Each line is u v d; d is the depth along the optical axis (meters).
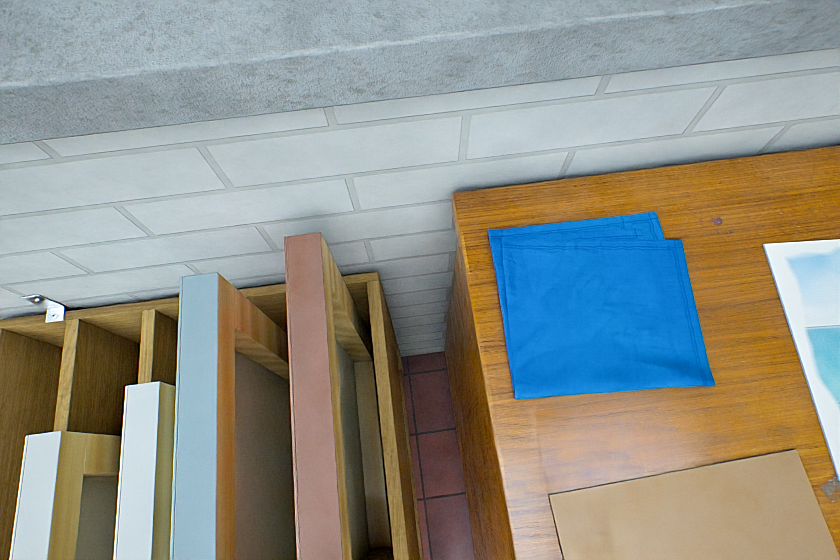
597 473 0.432
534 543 0.414
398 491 0.614
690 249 0.503
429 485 1.225
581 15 0.316
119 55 0.309
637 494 0.423
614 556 0.408
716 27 0.334
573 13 0.316
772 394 0.453
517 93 0.409
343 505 0.445
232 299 0.531
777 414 0.447
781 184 0.527
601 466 0.434
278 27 0.315
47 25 0.318
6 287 0.621
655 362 0.459
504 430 0.445
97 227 0.517
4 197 0.449
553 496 0.424
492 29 0.314
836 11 0.335
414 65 0.330
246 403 0.633
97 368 0.720
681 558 0.407
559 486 0.429
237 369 0.617
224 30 0.315
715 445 0.439
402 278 0.777
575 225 0.510
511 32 0.315
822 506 0.421
